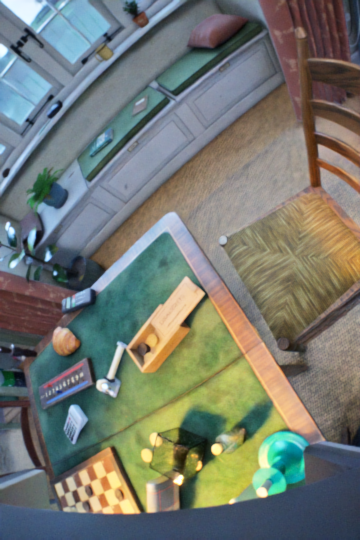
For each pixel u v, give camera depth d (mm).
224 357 527
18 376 1581
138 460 545
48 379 804
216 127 1707
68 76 1402
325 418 949
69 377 723
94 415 654
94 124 1732
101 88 1554
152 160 1702
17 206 1885
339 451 63
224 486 434
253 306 1277
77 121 1653
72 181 1743
